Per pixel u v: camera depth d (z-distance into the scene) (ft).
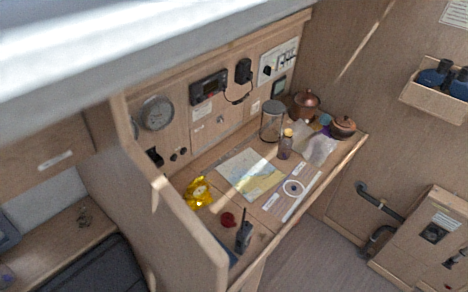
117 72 0.906
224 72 3.630
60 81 0.764
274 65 4.568
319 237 6.489
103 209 3.415
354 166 5.421
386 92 4.347
